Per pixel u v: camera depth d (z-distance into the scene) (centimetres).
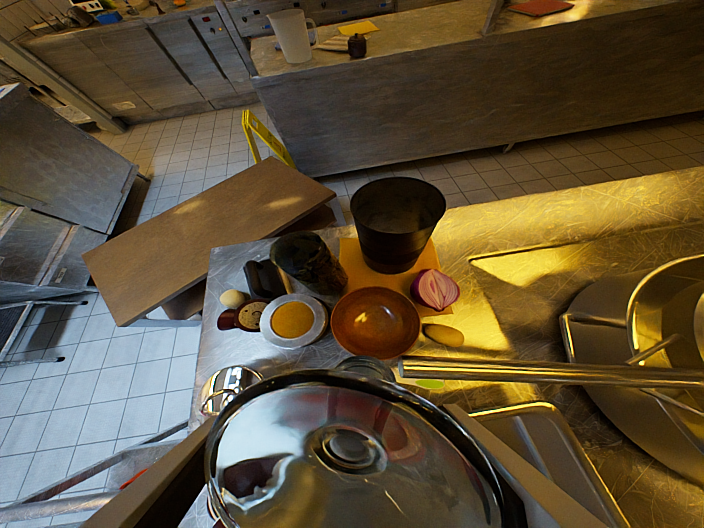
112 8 201.0
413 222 35.1
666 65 123.7
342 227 47.2
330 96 112.0
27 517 35.4
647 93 139.9
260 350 36.1
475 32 100.9
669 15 100.5
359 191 26.2
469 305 36.4
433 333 32.5
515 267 40.2
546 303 36.6
